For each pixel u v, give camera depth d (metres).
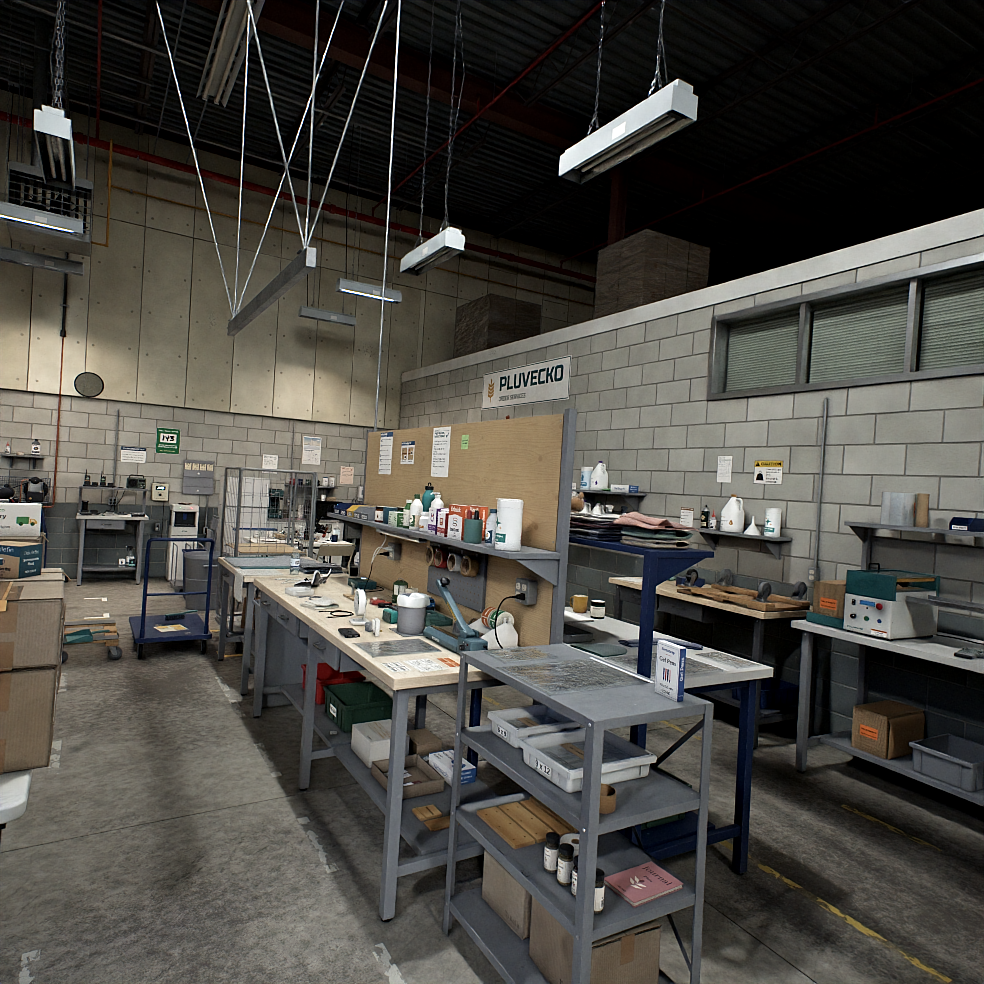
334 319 9.841
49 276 8.930
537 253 12.788
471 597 3.370
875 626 3.760
